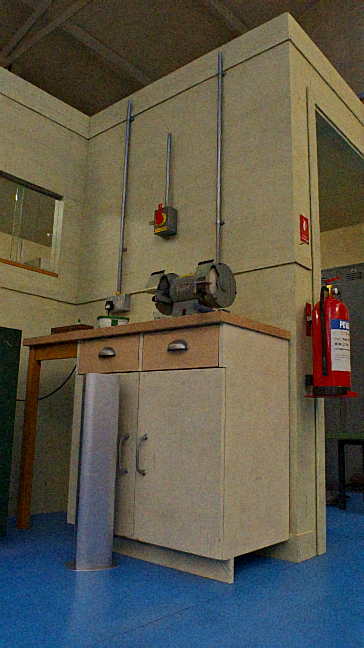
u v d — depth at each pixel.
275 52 2.354
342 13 5.131
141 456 1.871
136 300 2.691
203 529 1.642
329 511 3.004
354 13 5.038
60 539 2.137
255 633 1.228
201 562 1.696
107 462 1.819
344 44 5.059
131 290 2.715
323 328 1.974
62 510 2.788
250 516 1.734
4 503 1.932
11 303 2.696
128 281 2.757
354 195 4.075
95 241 3.005
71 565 1.752
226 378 1.709
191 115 2.652
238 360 1.774
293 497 1.940
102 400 1.849
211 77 2.599
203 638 1.193
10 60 4.850
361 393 3.934
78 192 3.127
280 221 2.186
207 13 5.253
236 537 1.661
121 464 1.931
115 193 2.957
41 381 2.788
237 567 1.803
